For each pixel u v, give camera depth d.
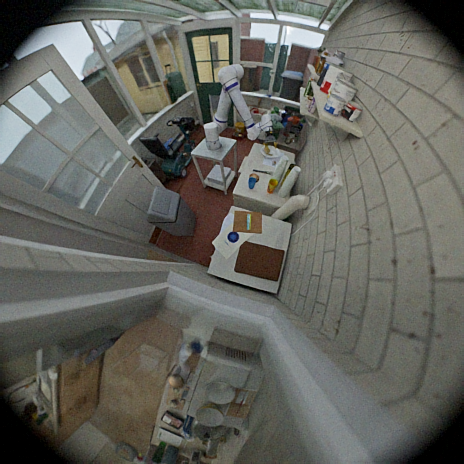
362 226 0.307
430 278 0.100
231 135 2.381
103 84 1.666
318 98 0.403
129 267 0.374
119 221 1.034
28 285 0.076
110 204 0.875
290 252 0.887
